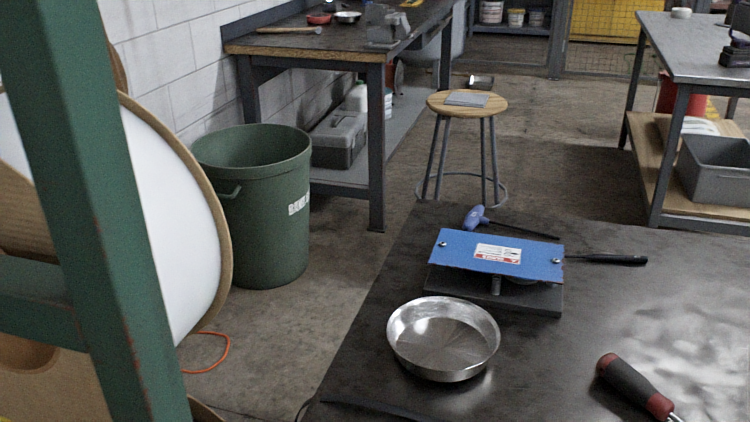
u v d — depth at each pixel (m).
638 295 0.889
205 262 0.709
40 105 0.366
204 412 0.919
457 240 0.931
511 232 1.063
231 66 2.634
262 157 2.538
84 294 0.442
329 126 2.952
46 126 0.373
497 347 0.728
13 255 0.576
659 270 0.948
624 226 1.078
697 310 0.854
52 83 0.355
